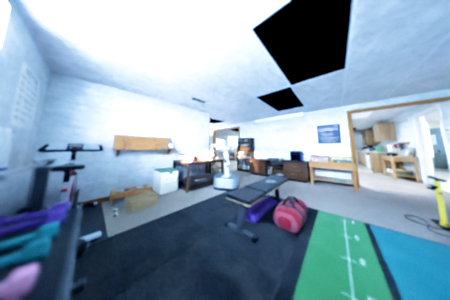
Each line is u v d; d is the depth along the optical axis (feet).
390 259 2.805
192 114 9.851
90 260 2.765
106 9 2.788
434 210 5.103
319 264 2.679
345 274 2.468
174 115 8.726
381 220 4.376
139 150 7.021
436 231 3.803
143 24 3.123
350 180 8.188
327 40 3.566
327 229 3.840
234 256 2.881
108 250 3.036
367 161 14.883
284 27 3.188
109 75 5.331
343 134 8.933
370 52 4.004
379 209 5.170
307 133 10.437
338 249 3.080
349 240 3.384
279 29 3.242
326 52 4.011
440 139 16.910
